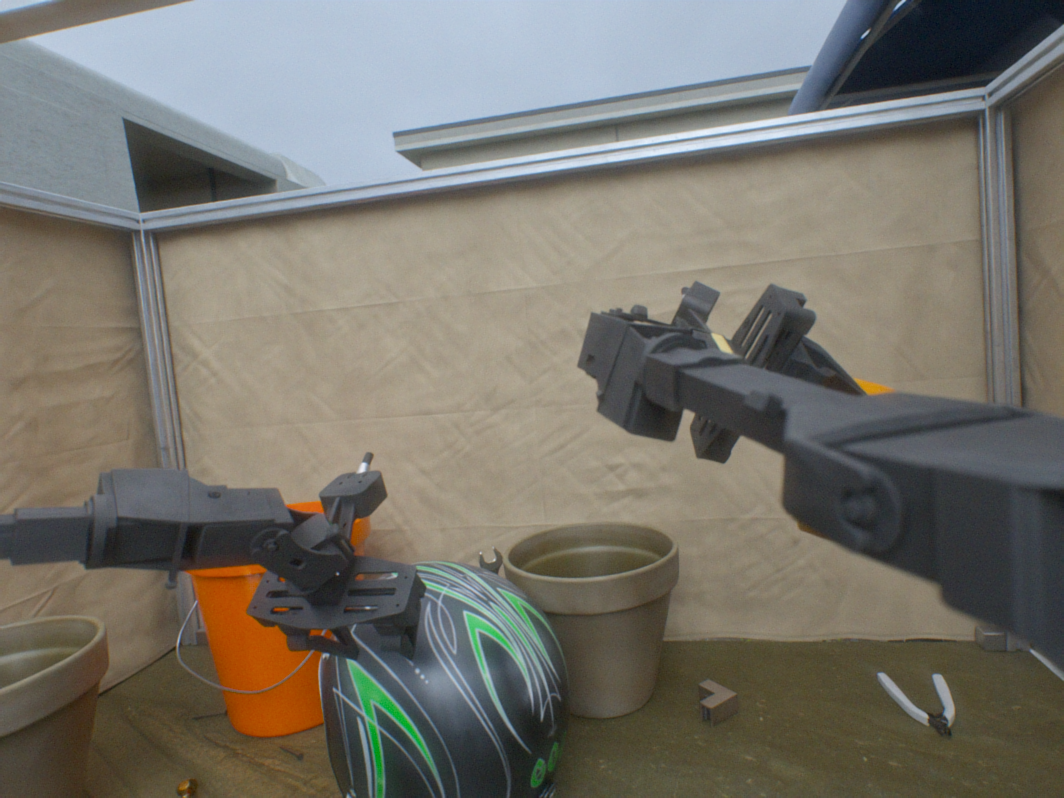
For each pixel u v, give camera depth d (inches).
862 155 37.13
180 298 46.46
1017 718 30.47
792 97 142.91
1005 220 34.68
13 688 24.55
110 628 41.98
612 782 28.50
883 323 37.56
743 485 40.00
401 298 43.25
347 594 20.84
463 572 27.80
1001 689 32.90
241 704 34.09
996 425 8.42
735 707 32.79
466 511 43.72
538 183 40.84
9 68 76.48
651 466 40.71
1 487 35.71
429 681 23.52
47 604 37.80
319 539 19.13
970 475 6.04
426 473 43.84
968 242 36.33
